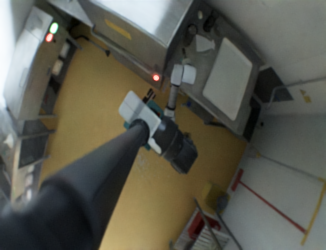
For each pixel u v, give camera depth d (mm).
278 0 600
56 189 61
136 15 634
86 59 1911
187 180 2087
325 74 614
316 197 704
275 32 827
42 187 64
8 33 805
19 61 983
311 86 843
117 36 914
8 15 695
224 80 1182
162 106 2026
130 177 2017
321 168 751
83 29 1886
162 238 2086
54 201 52
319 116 930
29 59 1001
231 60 1183
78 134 1934
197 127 2076
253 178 1728
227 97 1188
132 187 2023
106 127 1969
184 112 2054
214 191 2125
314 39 544
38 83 1224
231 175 2149
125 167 161
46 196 51
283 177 1226
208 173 2112
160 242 2086
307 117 1118
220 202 1967
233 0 898
